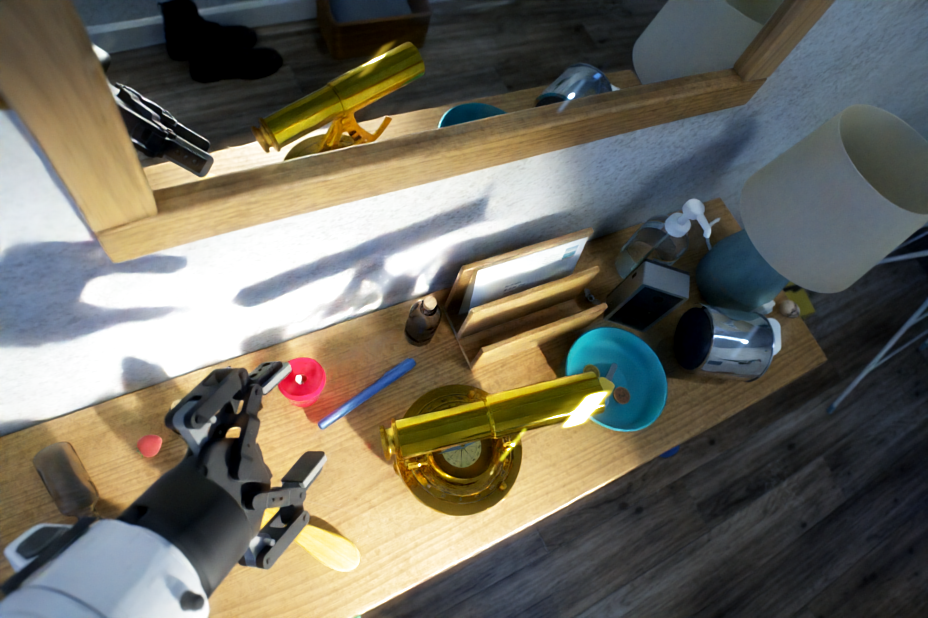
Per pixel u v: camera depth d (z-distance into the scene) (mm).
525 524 680
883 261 1532
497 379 749
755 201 714
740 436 1719
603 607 1421
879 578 1627
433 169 467
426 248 653
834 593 1574
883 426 1866
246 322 620
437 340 752
